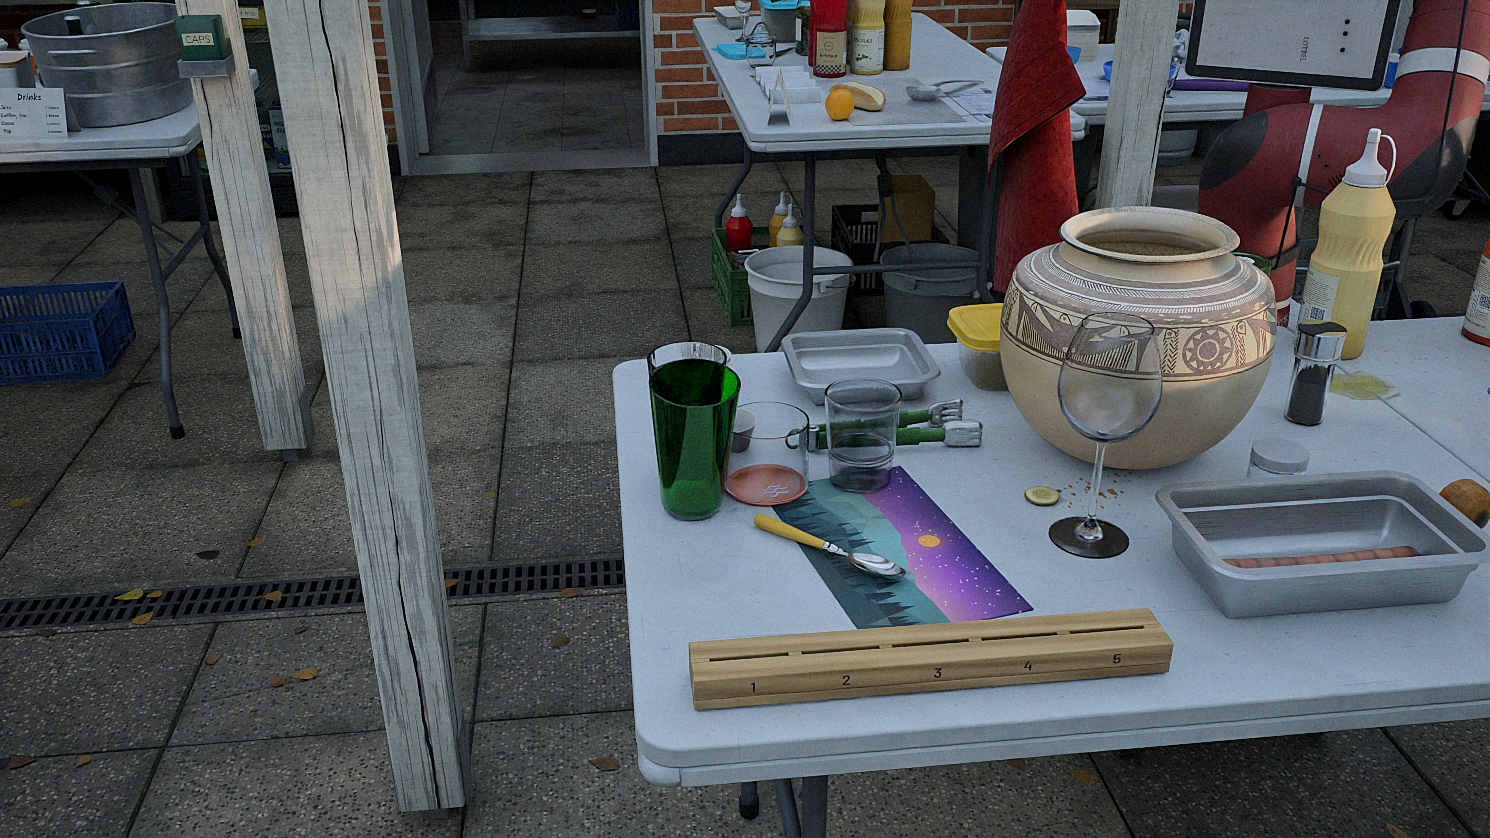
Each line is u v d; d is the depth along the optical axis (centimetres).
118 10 306.2
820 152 528.2
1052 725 100.9
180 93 291.2
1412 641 109.1
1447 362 161.3
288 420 287.7
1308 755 204.2
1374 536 123.2
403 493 163.9
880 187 310.5
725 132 520.6
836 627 111.4
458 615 240.4
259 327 277.1
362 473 162.0
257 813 194.2
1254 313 123.3
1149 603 114.4
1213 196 177.4
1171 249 142.0
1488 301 163.8
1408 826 190.2
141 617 240.0
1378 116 163.0
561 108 618.2
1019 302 130.7
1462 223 448.6
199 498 280.6
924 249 350.1
